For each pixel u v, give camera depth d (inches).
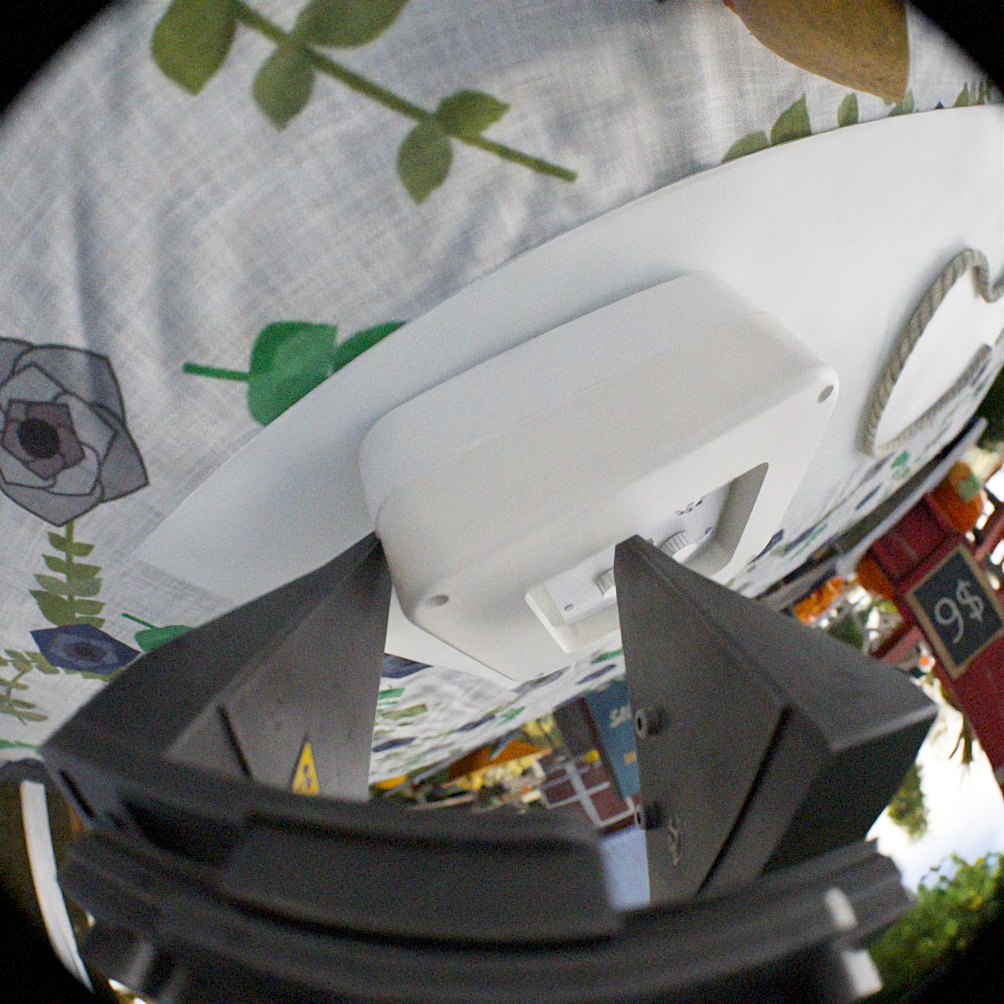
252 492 4.07
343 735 2.83
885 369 7.58
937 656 31.15
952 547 31.39
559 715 89.15
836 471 11.18
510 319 3.78
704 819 2.12
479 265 3.31
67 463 2.81
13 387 2.05
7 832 21.56
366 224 2.71
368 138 2.22
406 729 13.92
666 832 2.60
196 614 5.17
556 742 423.01
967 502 32.71
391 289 3.19
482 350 3.94
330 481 4.41
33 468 2.61
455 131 2.39
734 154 3.06
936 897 47.04
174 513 3.79
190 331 2.69
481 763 128.36
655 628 3.17
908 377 8.55
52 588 3.61
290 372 3.36
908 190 3.74
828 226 4.00
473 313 3.60
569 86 2.31
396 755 17.33
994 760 22.62
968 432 32.18
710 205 3.43
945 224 4.48
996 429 33.36
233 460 3.69
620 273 3.78
